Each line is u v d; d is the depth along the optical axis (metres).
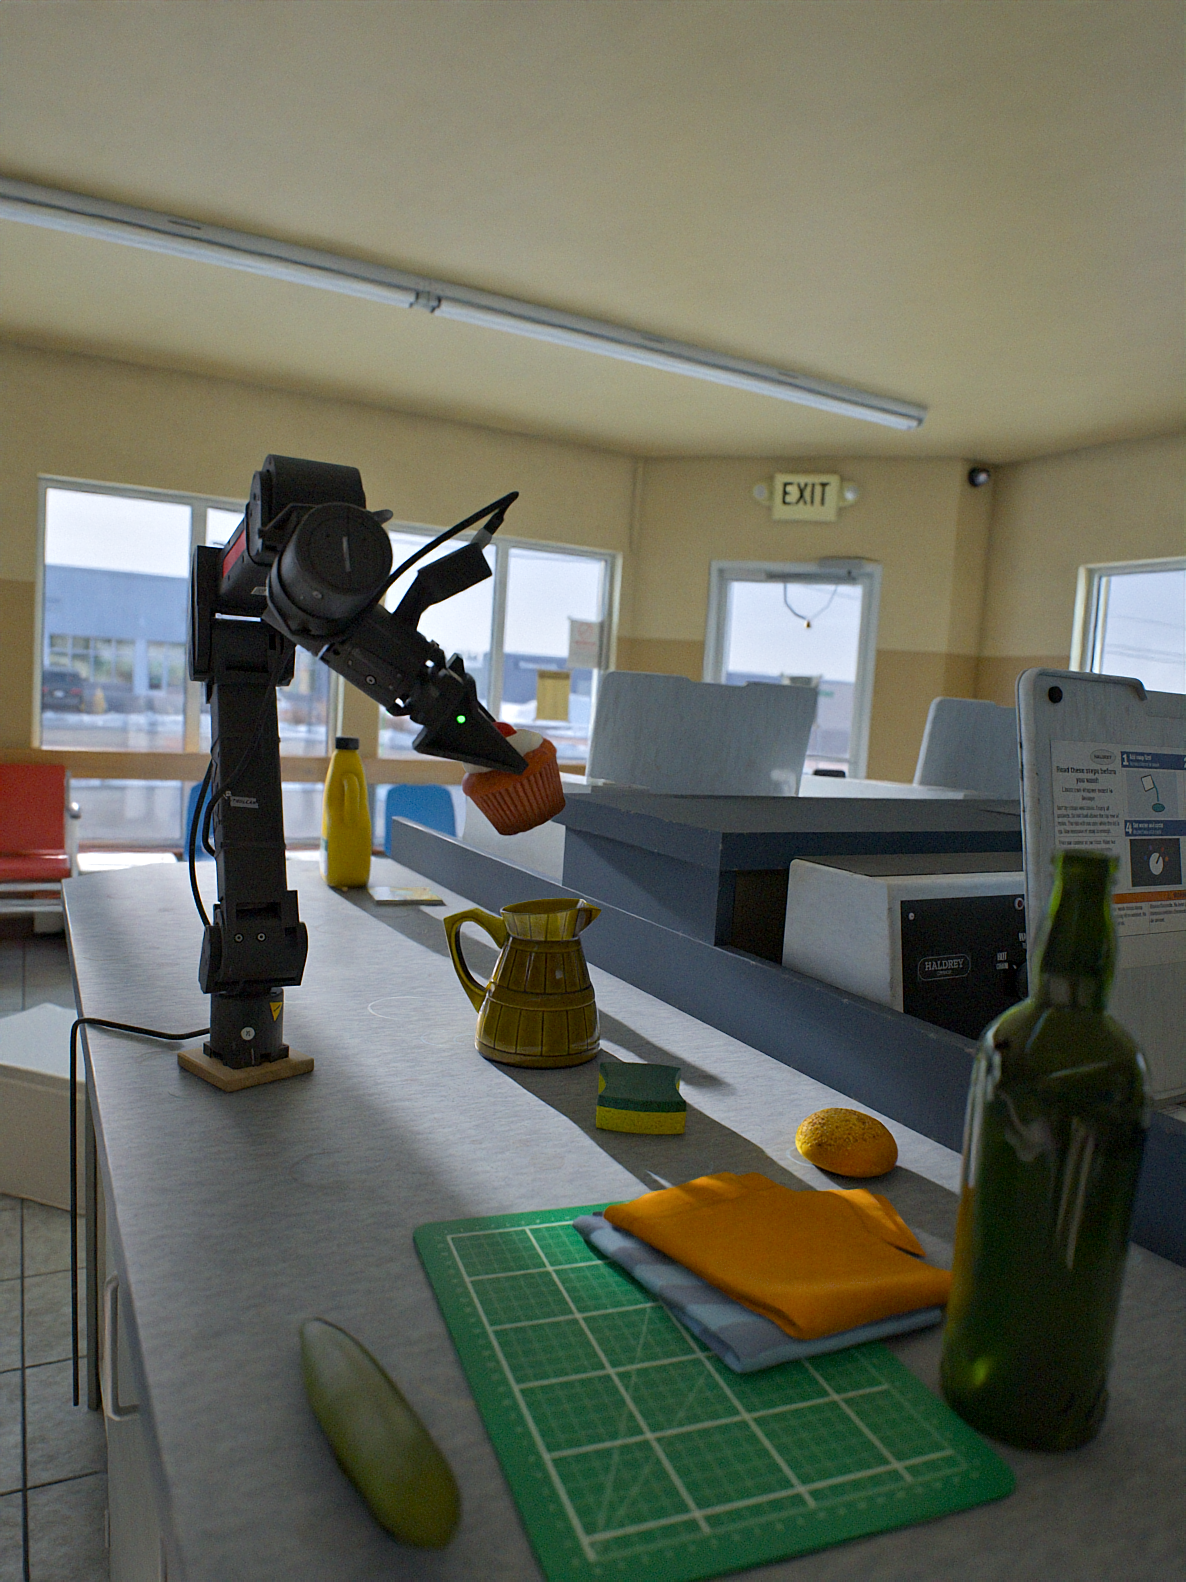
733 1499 0.435
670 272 3.432
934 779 2.119
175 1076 0.878
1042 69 2.196
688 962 1.161
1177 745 1.002
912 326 3.756
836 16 2.079
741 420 5.156
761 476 5.875
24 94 2.517
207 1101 0.831
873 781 2.098
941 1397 0.516
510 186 2.904
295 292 3.794
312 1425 0.469
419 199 3.012
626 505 6.045
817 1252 0.616
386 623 0.717
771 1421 0.487
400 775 5.525
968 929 0.992
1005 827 1.341
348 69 2.371
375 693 0.728
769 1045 1.034
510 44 2.246
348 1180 0.713
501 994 0.969
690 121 2.514
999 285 3.341
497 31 2.202
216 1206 0.664
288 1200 0.679
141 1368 0.510
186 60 2.356
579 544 5.930
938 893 0.977
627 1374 0.517
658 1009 1.171
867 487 5.718
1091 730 0.939
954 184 2.722
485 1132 0.809
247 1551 0.394
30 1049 2.510
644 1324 0.561
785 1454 0.465
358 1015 1.080
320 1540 0.402
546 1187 0.723
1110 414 4.608
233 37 2.262
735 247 3.209
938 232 3.006
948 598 5.640
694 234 3.138
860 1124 0.778
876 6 2.038
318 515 0.644
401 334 4.196
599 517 5.971
